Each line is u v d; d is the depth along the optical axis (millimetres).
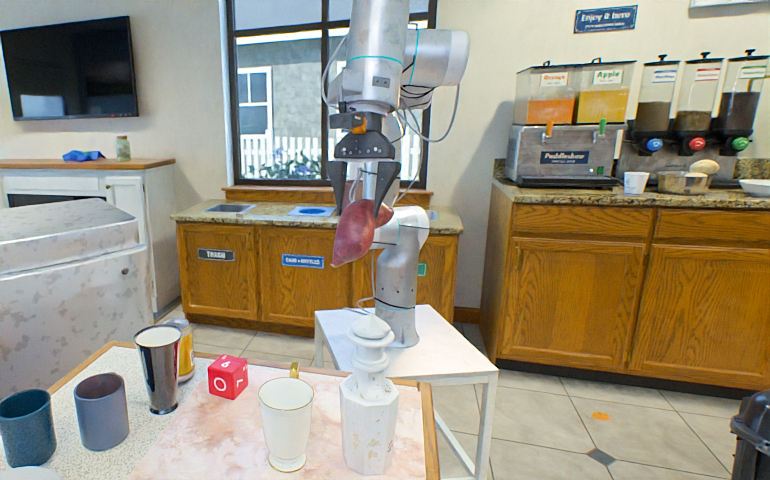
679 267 1871
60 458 733
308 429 675
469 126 2553
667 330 1940
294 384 719
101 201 1796
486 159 2567
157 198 3041
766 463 1068
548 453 1725
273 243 2524
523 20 2353
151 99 3143
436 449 728
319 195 2914
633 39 2230
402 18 742
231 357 907
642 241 1906
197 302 2782
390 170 745
